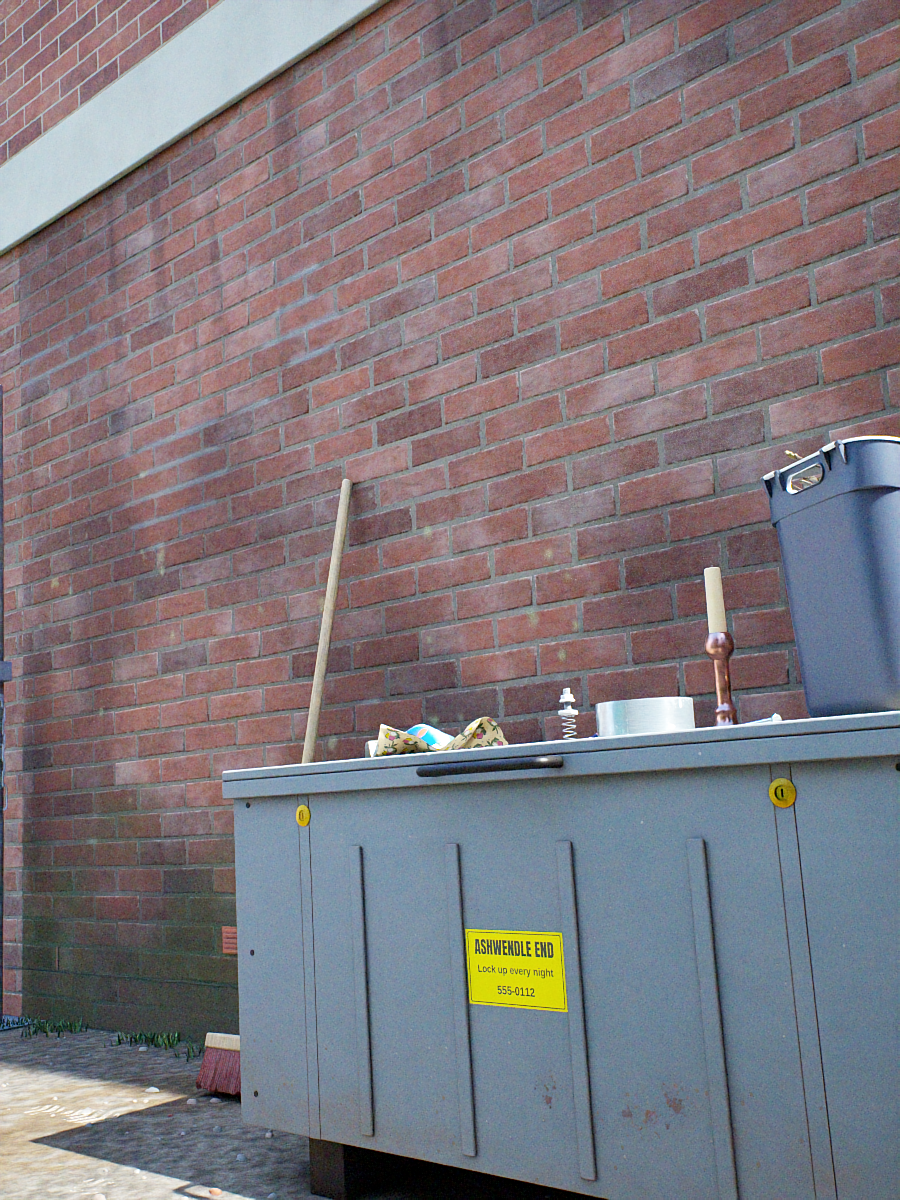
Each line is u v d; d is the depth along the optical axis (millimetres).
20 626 4008
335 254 3105
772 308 2273
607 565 2477
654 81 2491
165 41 3689
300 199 3218
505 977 1684
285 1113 1958
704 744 1491
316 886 1951
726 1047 1458
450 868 1758
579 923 1610
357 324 3034
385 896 1848
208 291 3461
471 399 2757
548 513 2587
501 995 1687
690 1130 1482
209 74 3483
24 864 3871
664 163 2459
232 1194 1959
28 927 3825
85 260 3911
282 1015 1981
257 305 3302
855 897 1368
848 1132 1355
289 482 3161
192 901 3290
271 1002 2001
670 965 1516
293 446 3164
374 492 2948
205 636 3349
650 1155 1515
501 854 1706
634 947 1552
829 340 2196
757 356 2290
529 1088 1644
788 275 2260
